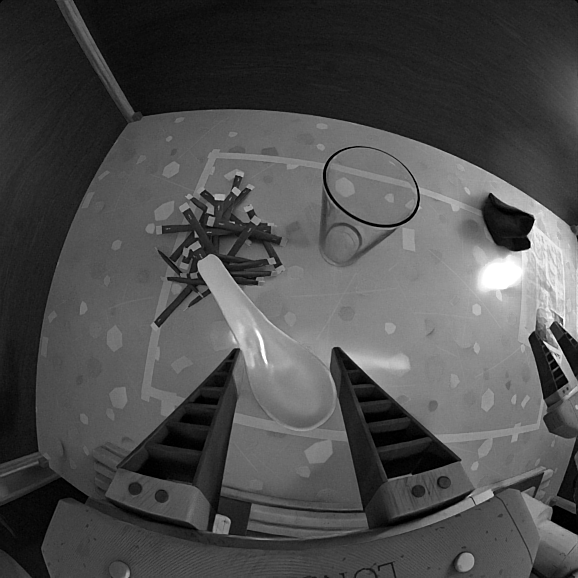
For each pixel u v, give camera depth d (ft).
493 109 0.750
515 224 0.962
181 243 1.060
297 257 1.049
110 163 1.189
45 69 0.406
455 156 1.222
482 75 0.595
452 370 0.948
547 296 1.028
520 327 0.986
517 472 0.792
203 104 1.221
